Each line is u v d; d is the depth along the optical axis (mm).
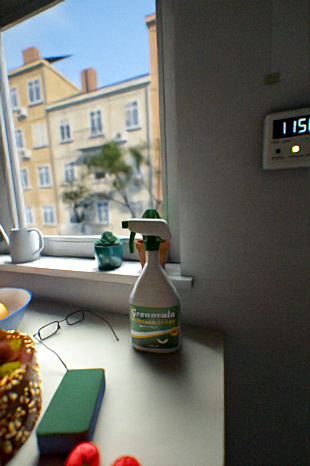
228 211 418
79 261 642
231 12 366
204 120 408
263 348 434
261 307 423
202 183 427
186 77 407
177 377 337
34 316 553
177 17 397
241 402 469
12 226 794
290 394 429
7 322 404
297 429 435
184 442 244
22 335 326
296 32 337
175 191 549
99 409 283
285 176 375
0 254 804
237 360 458
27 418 257
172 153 537
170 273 491
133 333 402
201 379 331
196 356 381
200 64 395
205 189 427
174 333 386
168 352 391
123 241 632
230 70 380
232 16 366
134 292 394
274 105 364
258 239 406
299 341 408
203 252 448
